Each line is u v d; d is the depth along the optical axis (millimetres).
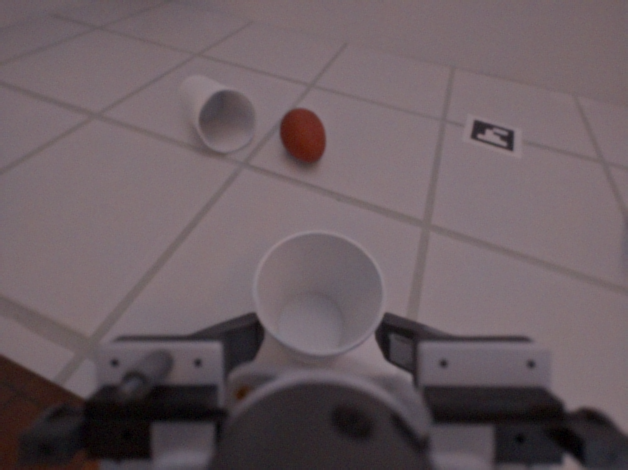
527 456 81
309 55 553
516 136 429
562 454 78
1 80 415
